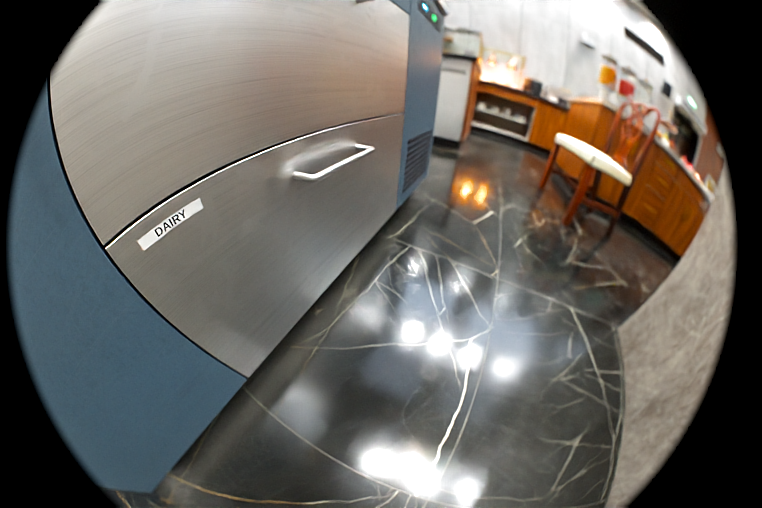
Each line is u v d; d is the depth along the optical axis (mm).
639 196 812
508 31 1899
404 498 201
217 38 95
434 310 538
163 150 110
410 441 297
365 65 287
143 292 122
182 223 151
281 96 193
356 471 249
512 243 758
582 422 230
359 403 361
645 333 245
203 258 183
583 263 665
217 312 216
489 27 2022
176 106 102
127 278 110
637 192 815
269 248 273
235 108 154
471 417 323
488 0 1618
